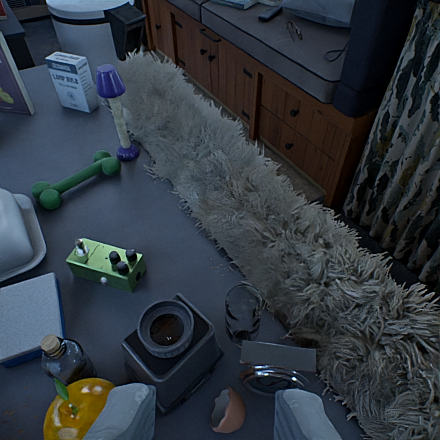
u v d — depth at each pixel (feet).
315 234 1.580
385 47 3.705
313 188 5.696
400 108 3.923
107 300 1.586
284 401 0.347
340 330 1.327
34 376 1.369
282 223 1.638
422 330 1.205
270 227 1.609
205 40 6.674
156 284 1.641
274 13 5.331
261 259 1.590
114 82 1.880
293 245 1.529
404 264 4.719
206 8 5.742
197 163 1.970
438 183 3.772
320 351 1.393
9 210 1.689
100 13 4.581
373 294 1.281
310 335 1.371
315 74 4.288
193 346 1.175
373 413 1.229
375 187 4.573
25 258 1.671
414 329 1.225
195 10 6.056
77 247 1.577
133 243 1.798
